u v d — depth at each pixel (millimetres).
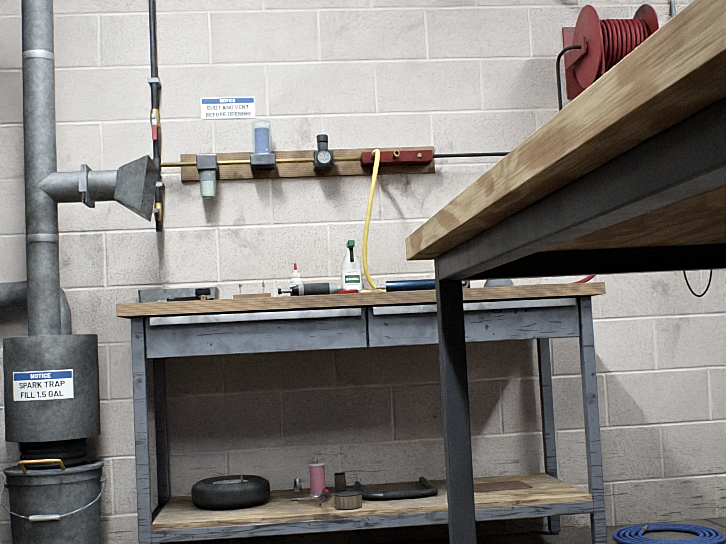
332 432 3447
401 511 2877
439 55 3592
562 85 3628
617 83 604
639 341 3578
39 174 3019
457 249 1357
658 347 3583
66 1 3480
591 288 2948
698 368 3593
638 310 3586
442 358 1517
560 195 867
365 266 3275
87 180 3029
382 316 2918
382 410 3469
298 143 3517
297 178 3507
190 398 3410
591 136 657
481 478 3400
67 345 2990
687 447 3563
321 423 3446
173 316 2835
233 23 3530
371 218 3521
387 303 2887
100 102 3463
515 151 860
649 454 3548
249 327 2878
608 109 622
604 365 3558
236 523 2830
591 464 2941
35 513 2929
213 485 3007
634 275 3595
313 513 2865
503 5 3633
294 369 3452
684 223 1223
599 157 726
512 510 2908
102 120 3460
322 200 3509
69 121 3449
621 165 713
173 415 3400
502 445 3500
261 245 3476
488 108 3594
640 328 3582
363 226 3516
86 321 3399
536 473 3451
